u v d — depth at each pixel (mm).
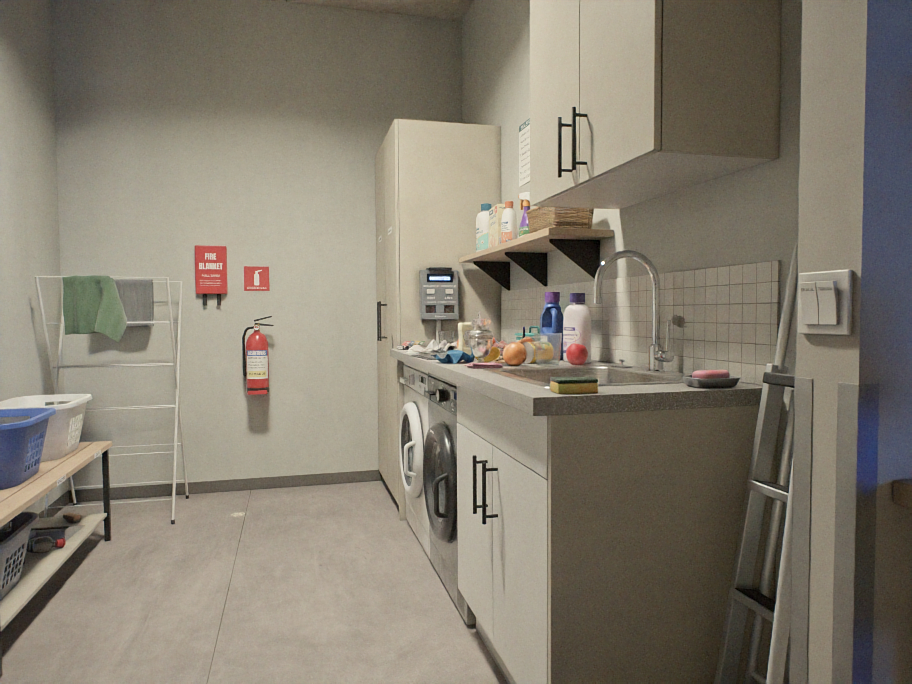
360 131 4055
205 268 3823
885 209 776
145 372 3804
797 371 871
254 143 3901
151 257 3786
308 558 2856
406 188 3330
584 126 1744
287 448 4027
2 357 2915
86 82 3662
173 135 3787
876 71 764
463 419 2072
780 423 1511
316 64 3971
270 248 3950
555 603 1392
